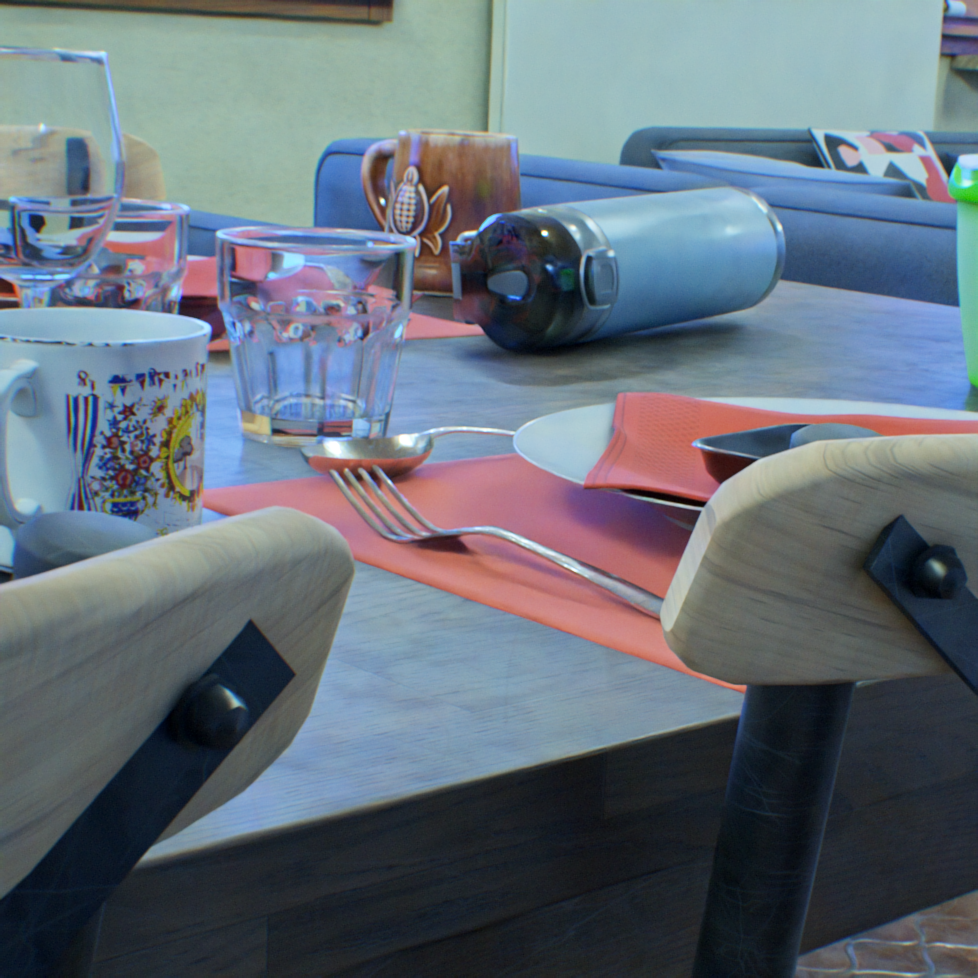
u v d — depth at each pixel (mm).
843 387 1160
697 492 746
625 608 685
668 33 5337
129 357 665
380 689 588
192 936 473
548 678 607
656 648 642
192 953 474
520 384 1110
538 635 650
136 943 463
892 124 5991
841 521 476
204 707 355
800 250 2986
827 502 471
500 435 906
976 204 1136
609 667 621
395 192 1466
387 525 768
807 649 495
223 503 800
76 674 325
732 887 543
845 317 1465
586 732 562
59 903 349
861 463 470
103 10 4375
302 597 383
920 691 641
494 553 747
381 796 507
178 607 342
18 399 657
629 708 584
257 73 4654
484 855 529
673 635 483
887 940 2384
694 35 5400
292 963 494
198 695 357
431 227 1447
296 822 488
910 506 479
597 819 555
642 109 5326
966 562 496
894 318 1475
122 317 731
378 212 1522
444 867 521
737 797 536
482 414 1017
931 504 481
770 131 5159
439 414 1011
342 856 498
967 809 723
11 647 308
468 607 677
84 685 328
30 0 4232
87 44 4365
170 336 725
